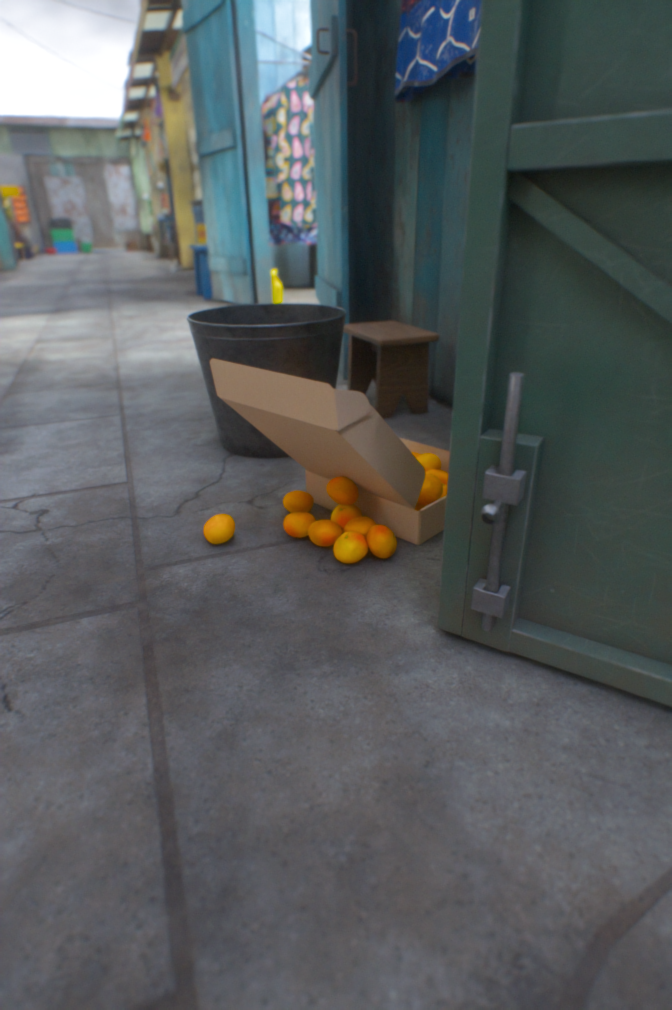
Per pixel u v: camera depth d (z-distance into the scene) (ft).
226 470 4.944
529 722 2.410
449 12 4.896
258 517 4.140
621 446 2.221
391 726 2.404
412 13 5.415
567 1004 1.548
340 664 2.747
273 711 2.489
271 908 1.772
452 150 5.620
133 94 31.782
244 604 3.195
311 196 14.336
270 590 3.313
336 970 1.622
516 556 2.508
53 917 1.759
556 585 2.591
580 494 2.376
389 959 1.644
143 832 2.000
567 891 1.802
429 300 6.508
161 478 4.812
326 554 3.662
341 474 3.766
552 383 2.267
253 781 2.178
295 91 13.345
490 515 2.293
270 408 3.170
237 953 1.665
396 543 3.570
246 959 1.651
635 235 1.942
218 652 2.840
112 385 7.677
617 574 2.423
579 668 2.564
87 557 3.679
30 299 17.230
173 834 2.000
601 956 1.647
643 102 1.801
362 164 7.526
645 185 1.877
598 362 2.151
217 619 3.078
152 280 22.556
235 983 1.599
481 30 1.852
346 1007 1.545
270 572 3.484
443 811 2.053
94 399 7.066
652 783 2.140
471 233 2.101
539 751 2.278
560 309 2.150
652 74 1.765
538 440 2.325
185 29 13.215
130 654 2.835
